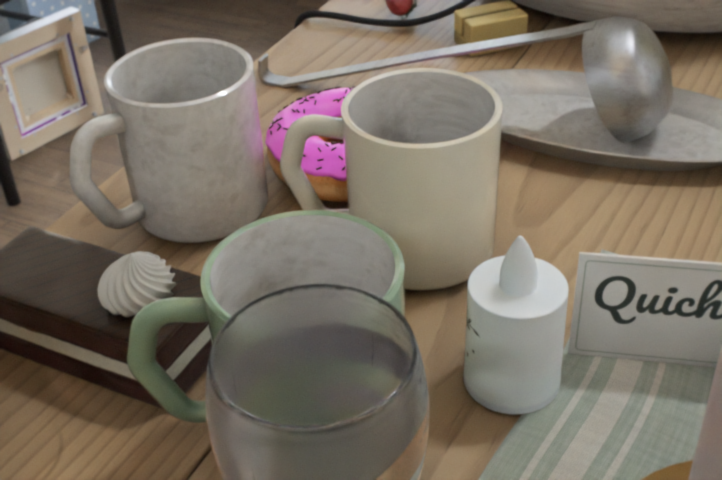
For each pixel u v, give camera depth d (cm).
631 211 56.7
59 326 45.6
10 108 204.0
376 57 74.2
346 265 42.7
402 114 53.1
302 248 42.6
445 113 52.9
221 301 40.5
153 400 45.5
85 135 50.2
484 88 49.9
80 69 214.6
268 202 59.1
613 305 44.9
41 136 212.8
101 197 52.6
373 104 51.8
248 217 55.9
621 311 45.0
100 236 57.0
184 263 54.6
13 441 44.5
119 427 44.9
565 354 47.2
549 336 41.8
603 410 44.2
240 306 42.3
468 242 49.8
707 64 70.9
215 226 54.7
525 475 41.4
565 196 58.2
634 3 71.5
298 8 267.5
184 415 41.9
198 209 53.8
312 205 52.9
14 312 46.7
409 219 48.1
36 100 212.0
